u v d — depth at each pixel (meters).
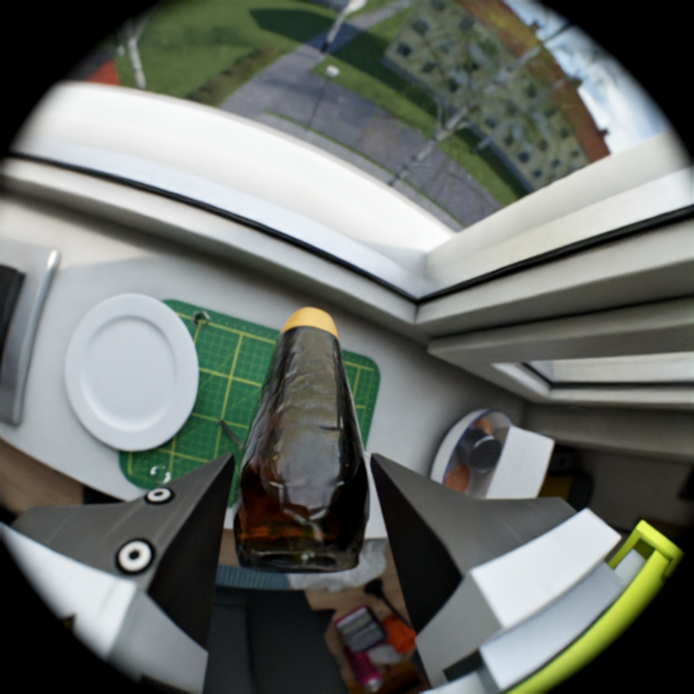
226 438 0.241
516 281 0.172
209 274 0.248
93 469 0.170
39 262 0.141
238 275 0.262
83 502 0.217
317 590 0.374
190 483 0.052
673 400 0.161
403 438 0.337
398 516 0.058
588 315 0.135
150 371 0.204
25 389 0.137
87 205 0.160
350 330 0.315
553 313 0.162
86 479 0.164
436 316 0.261
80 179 0.139
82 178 0.140
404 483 0.063
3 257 0.112
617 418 0.285
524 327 0.191
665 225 0.062
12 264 0.121
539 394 0.355
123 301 0.190
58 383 0.161
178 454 0.216
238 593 0.214
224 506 0.063
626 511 0.873
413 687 1.264
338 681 0.118
